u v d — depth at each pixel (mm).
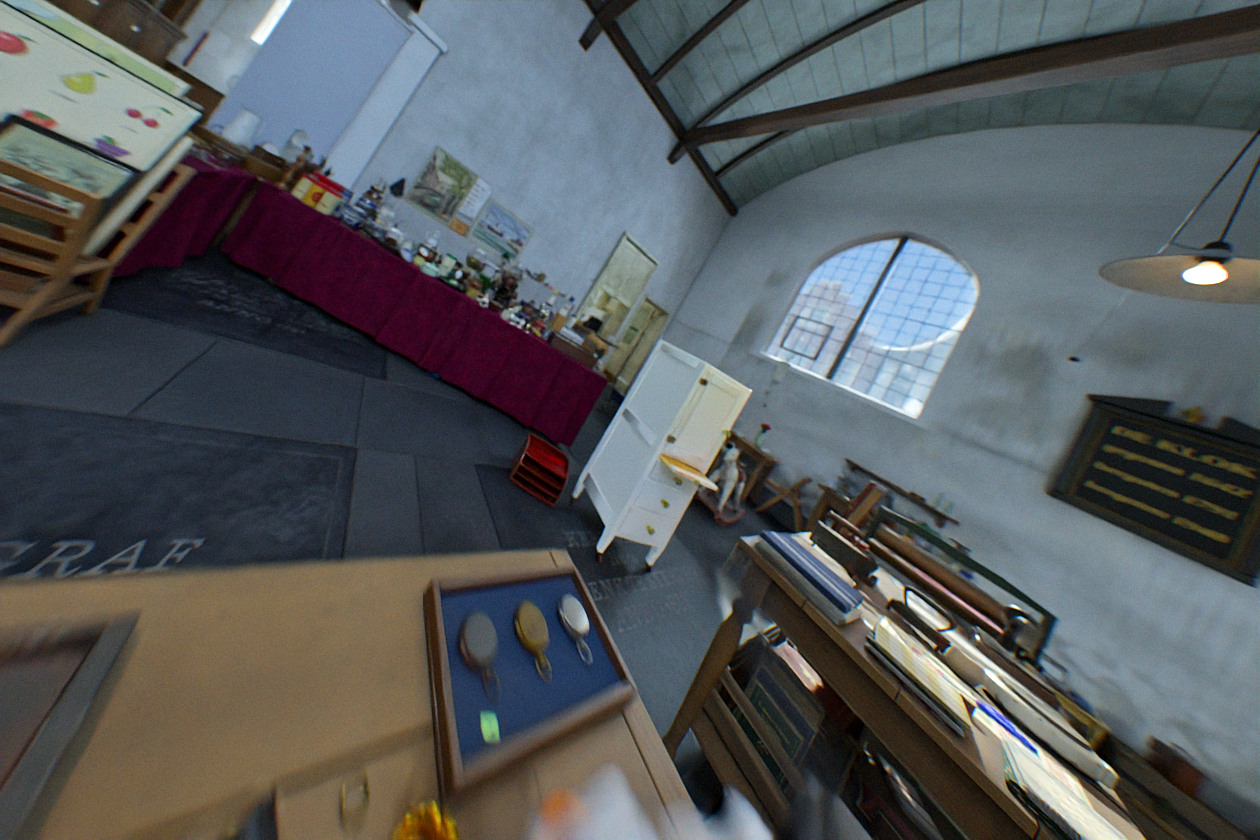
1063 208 3600
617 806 118
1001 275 3701
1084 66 2297
